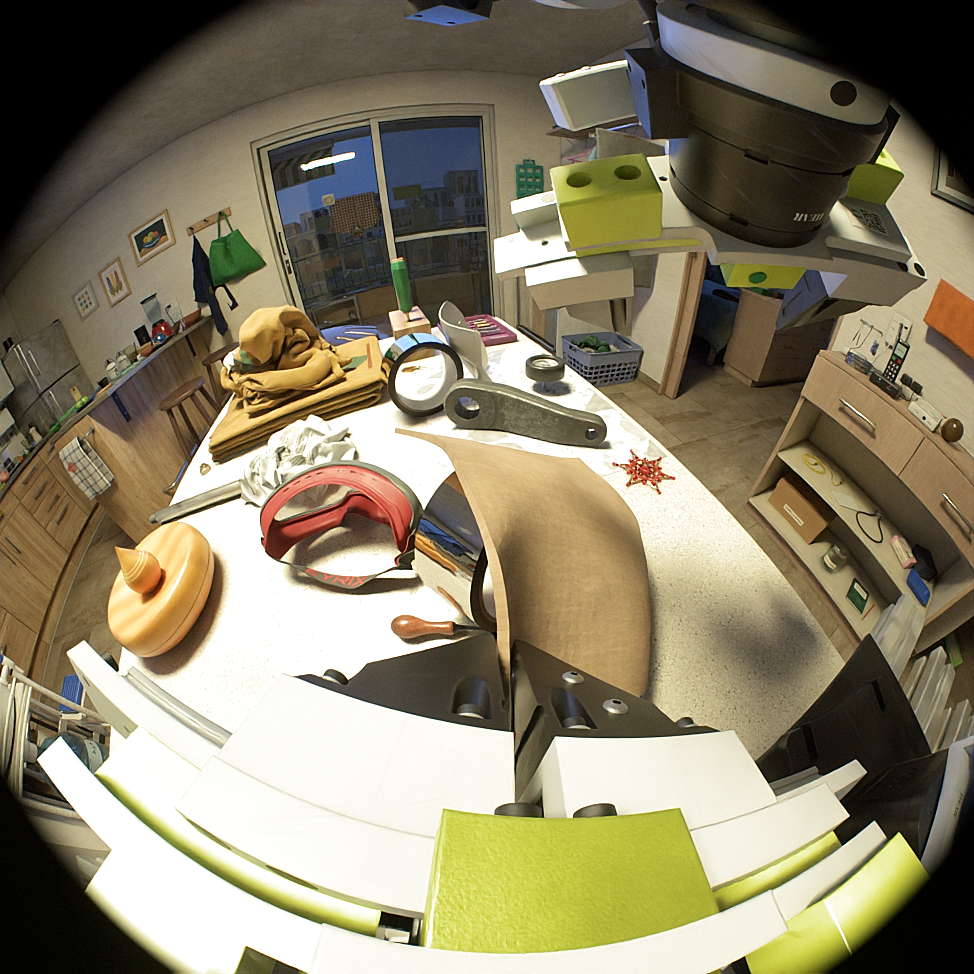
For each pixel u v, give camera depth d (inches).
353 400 18.03
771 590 9.15
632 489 12.88
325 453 14.31
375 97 39.21
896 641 5.45
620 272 3.86
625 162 2.18
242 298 66.51
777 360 75.86
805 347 76.16
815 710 4.82
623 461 14.05
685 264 52.07
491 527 4.60
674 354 68.91
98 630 33.43
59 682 22.02
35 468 29.22
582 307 5.11
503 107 50.45
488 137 58.36
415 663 2.80
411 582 10.46
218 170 36.27
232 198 44.59
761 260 2.49
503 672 3.96
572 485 7.49
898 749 2.84
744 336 77.50
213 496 13.24
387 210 67.71
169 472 50.91
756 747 5.88
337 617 9.58
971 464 11.48
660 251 3.65
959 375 11.94
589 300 4.71
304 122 37.73
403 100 42.38
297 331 16.63
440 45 25.69
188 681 7.43
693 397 77.11
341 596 10.12
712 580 9.75
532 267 4.29
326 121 40.53
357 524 12.29
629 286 4.20
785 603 8.71
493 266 91.35
